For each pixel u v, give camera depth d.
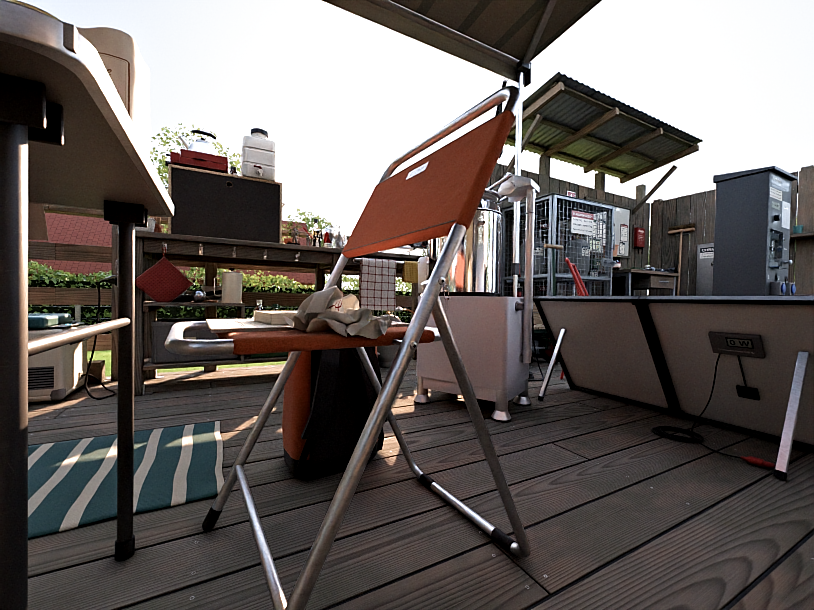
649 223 4.953
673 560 0.696
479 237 1.585
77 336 0.420
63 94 0.303
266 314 0.570
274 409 1.585
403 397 1.814
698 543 0.747
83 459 1.069
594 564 0.682
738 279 2.330
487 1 1.657
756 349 1.190
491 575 0.649
